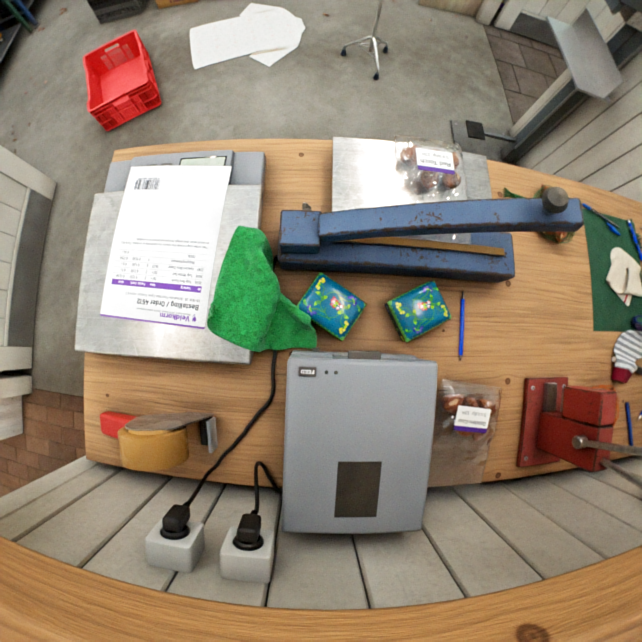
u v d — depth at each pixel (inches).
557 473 22.05
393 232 15.94
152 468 15.52
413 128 60.25
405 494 14.62
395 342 21.85
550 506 16.88
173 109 61.46
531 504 17.82
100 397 21.82
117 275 19.96
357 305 20.32
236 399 21.71
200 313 19.68
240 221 20.12
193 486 21.73
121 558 12.17
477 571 12.03
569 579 2.01
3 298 49.03
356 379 15.10
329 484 14.73
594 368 21.39
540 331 21.72
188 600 2.13
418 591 11.22
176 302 19.75
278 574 12.78
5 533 11.06
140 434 16.16
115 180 21.46
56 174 60.95
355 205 20.58
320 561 13.95
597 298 21.80
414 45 62.26
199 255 19.95
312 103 60.95
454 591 10.86
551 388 20.45
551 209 11.19
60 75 63.71
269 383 21.76
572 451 16.56
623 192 32.13
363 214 16.40
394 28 62.78
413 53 62.02
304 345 21.69
